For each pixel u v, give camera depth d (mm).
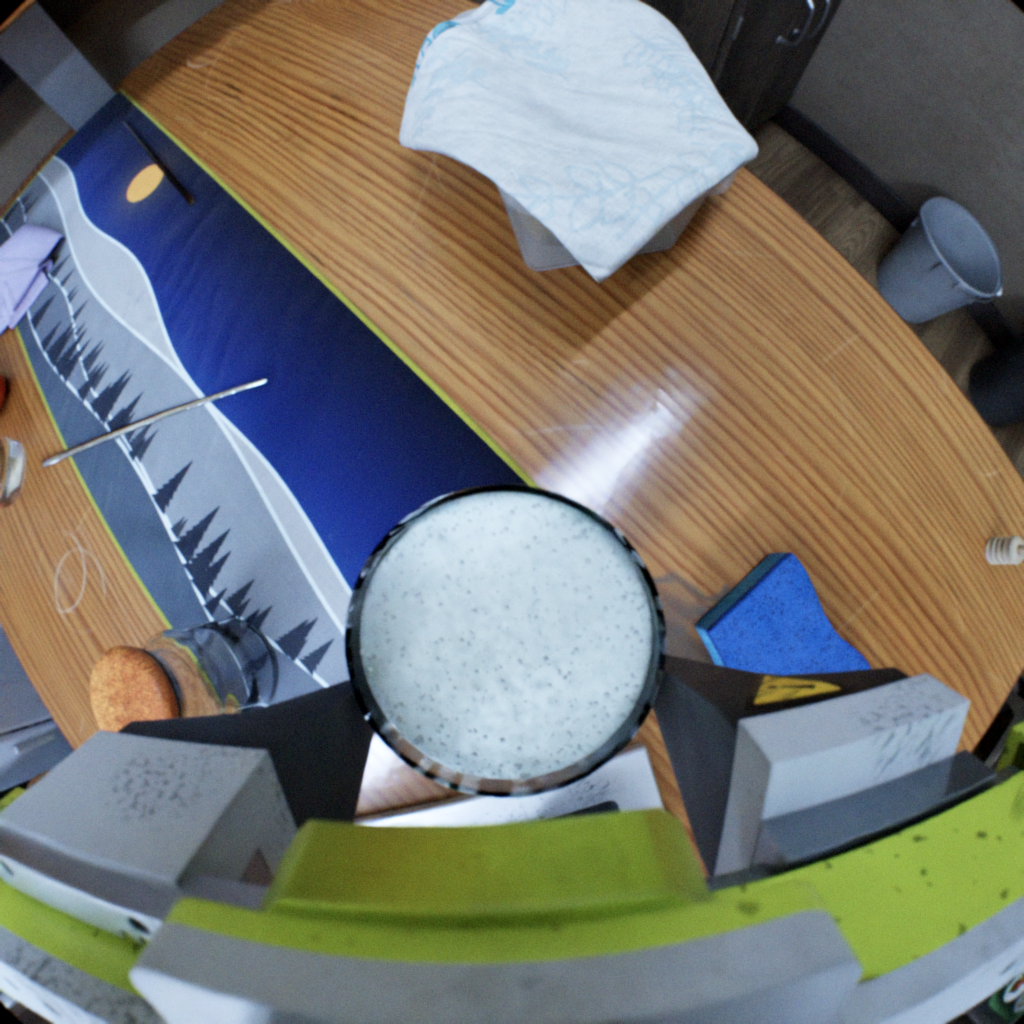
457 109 195
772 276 279
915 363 272
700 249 281
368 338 280
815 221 1047
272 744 69
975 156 676
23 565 276
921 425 269
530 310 280
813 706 63
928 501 264
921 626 258
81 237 299
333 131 298
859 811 50
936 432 268
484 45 204
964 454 266
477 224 286
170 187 299
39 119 292
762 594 236
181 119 308
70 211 304
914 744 53
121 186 303
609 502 269
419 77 214
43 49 207
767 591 236
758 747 57
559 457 272
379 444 274
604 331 278
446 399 276
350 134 297
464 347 279
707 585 264
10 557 277
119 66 322
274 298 285
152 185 300
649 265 281
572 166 188
